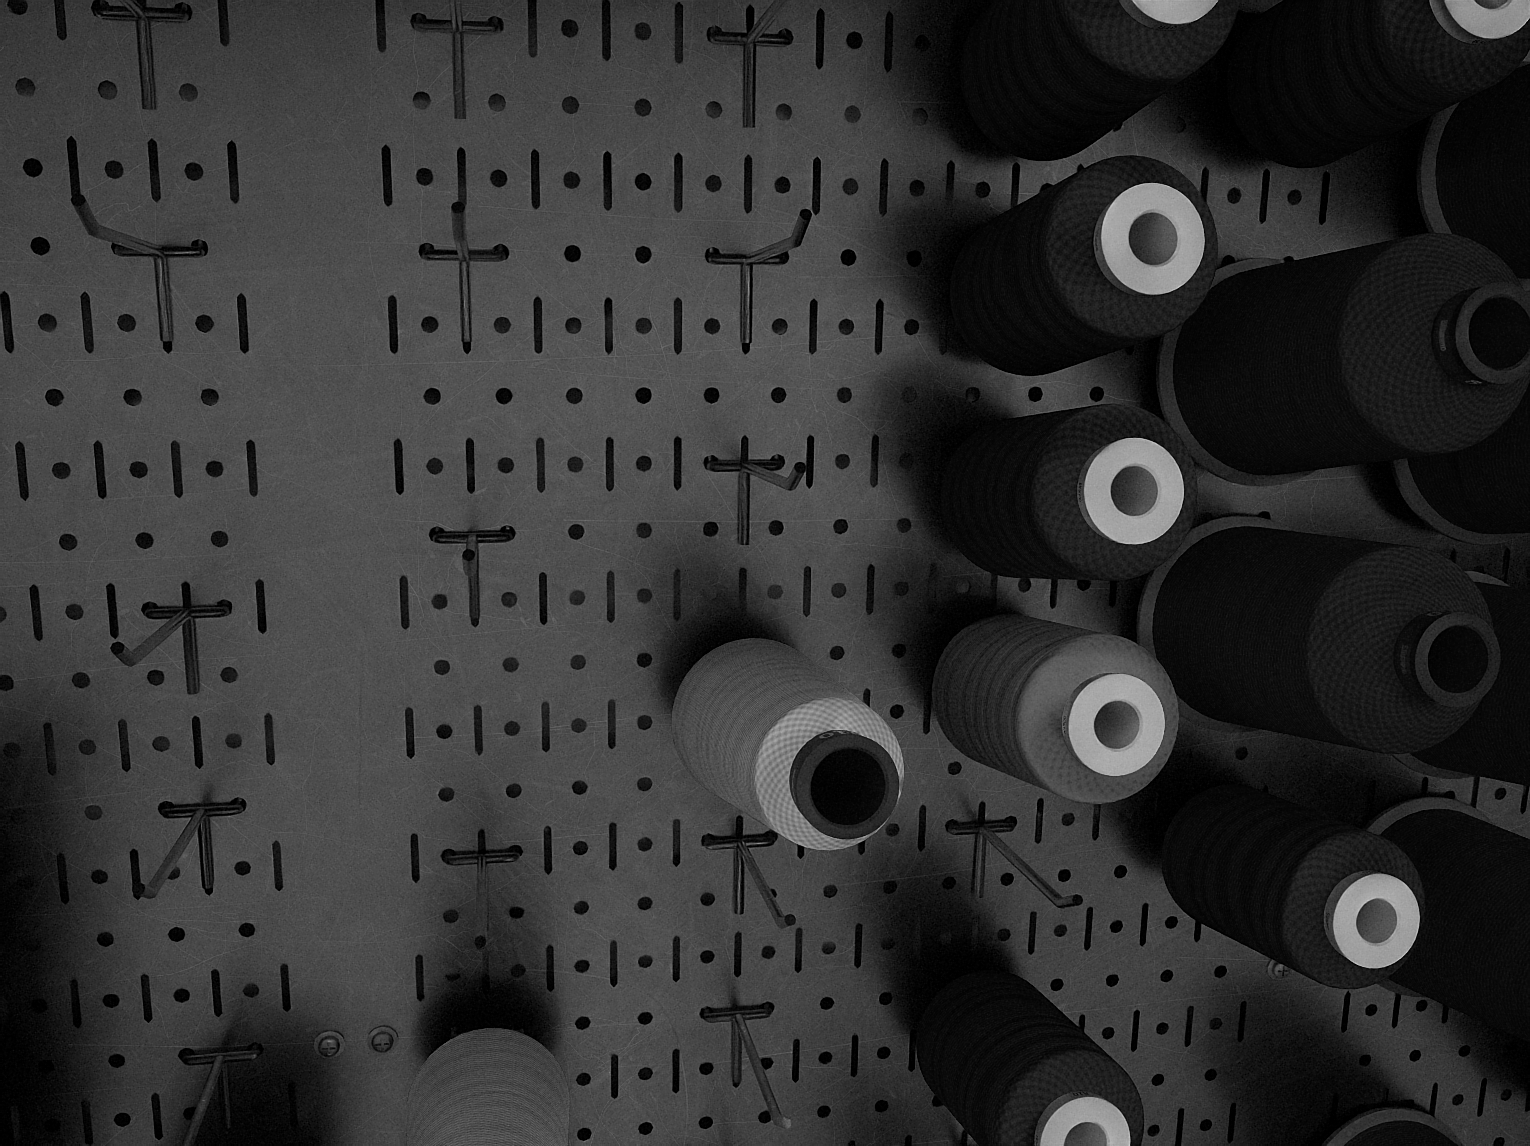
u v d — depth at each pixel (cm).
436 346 52.3
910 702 58.8
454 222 42.3
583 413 53.8
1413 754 61.0
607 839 57.8
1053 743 47.6
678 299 55.6
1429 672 45.9
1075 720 46.8
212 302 50.6
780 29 52.0
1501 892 55.6
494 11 50.1
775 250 47.5
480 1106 49.8
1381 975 52.0
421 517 53.6
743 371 54.5
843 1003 61.4
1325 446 49.7
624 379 53.8
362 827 55.8
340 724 54.8
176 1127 57.2
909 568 57.5
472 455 55.5
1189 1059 65.2
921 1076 62.9
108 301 50.0
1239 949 64.4
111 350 50.4
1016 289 47.2
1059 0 43.1
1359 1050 66.8
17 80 48.0
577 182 54.1
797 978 60.7
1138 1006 64.1
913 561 57.5
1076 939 62.7
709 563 56.0
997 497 49.1
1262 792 59.2
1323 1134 67.5
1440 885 58.3
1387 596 47.6
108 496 51.4
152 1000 55.9
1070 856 61.8
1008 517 48.5
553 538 54.7
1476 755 56.4
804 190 53.4
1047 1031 53.6
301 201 50.4
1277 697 50.7
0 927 54.2
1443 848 59.8
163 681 53.2
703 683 51.5
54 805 53.5
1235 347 51.8
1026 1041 53.1
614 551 55.2
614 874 58.2
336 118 50.0
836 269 54.3
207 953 55.8
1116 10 42.5
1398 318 45.1
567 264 52.5
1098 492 45.1
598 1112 60.4
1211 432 54.9
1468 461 55.2
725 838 58.7
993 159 54.5
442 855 58.8
